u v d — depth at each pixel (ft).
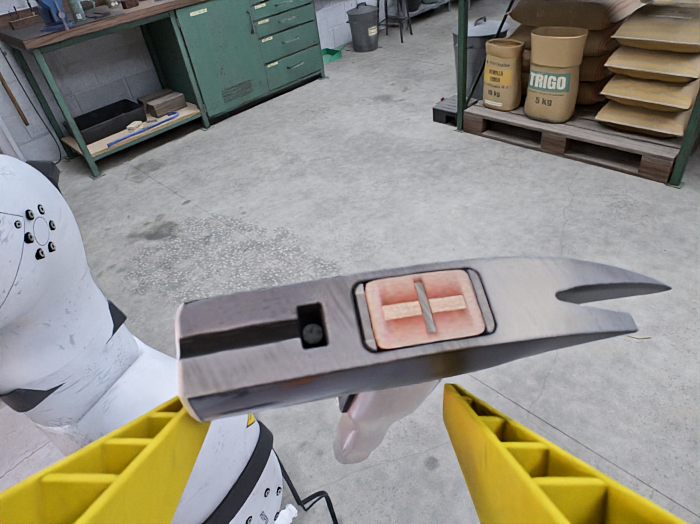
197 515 1.064
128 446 0.315
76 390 1.011
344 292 0.373
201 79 11.571
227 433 1.082
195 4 10.818
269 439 1.243
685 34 7.023
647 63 7.571
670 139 7.977
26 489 0.257
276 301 0.368
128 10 10.158
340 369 0.346
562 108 8.711
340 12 16.247
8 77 10.634
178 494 0.358
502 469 0.307
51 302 0.845
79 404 1.033
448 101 10.797
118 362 1.084
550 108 8.797
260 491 1.249
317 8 15.557
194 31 11.028
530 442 0.329
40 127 11.419
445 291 0.380
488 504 0.332
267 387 0.344
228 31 11.591
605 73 8.846
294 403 0.380
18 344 0.883
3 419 2.782
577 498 0.274
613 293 0.472
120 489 0.258
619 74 8.151
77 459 0.293
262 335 0.361
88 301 0.995
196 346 0.357
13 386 0.951
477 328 0.369
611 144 8.107
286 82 13.348
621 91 8.023
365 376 0.361
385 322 0.363
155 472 0.309
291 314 0.363
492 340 0.366
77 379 1.003
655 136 8.118
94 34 9.715
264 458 1.199
